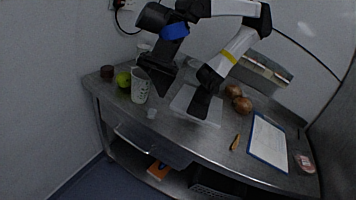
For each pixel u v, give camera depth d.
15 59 0.161
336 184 0.178
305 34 0.486
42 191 0.322
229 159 0.349
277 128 0.561
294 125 0.664
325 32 0.400
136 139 0.479
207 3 0.244
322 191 0.236
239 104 0.566
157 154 0.465
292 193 0.260
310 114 0.646
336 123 0.391
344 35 0.309
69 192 0.559
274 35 0.588
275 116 0.671
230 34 0.702
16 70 0.178
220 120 0.464
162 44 0.289
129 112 0.390
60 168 0.493
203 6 0.241
